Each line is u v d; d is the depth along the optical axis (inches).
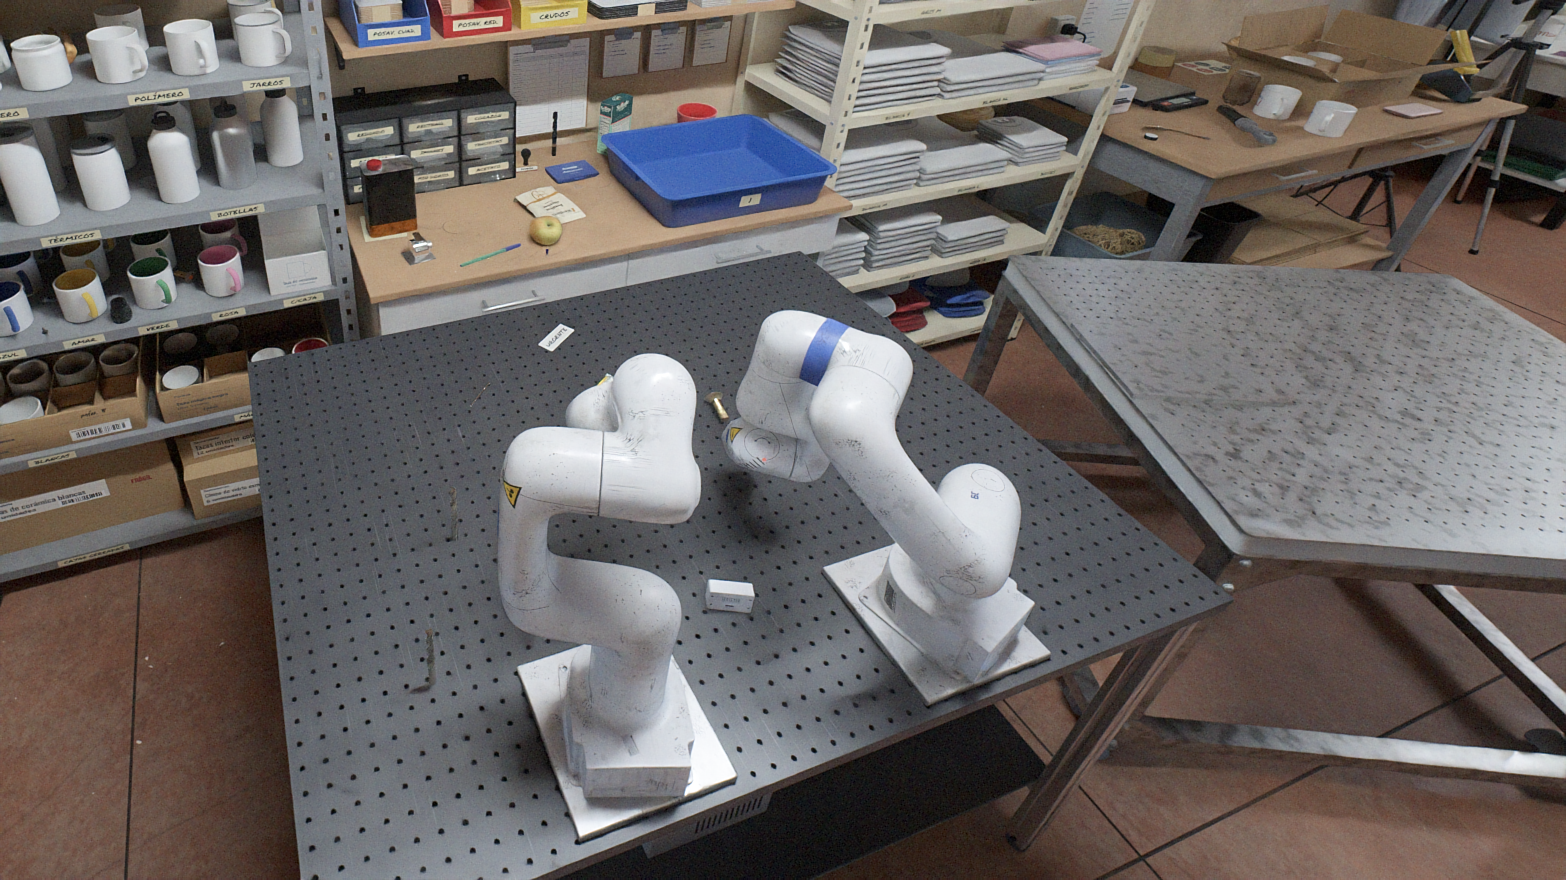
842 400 33.75
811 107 79.85
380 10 69.83
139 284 64.28
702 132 83.62
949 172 86.48
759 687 37.76
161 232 71.16
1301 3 116.72
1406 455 52.77
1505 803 58.34
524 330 61.26
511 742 35.78
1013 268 73.23
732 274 67.45
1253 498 49.92
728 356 58.35
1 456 66.53
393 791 34.15
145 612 72.63
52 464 70.46
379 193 68.95
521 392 55.34
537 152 85.87
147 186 64.20
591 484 28.18
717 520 45.96
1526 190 132.14
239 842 57.16
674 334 60.62
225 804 59.24
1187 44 113.28
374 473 49.26
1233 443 53.85
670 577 42.83
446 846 32.41
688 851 49.97
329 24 71.60
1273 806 58.35
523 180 80.31
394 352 59.19
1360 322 64.87
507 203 76.26
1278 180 90.42
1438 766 57.13
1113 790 59.36
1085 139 91.12
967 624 37.25
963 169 86.90
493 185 79.46
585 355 58.64
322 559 44.04
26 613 72.68
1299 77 97.12
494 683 38.06
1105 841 56.61
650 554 44.07
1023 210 120.03
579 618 30.90
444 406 54.24
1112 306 67.11
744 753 35.28
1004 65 82.58
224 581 75.27
